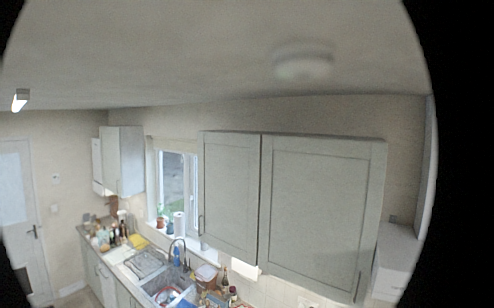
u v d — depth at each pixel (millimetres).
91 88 943
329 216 923
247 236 1214
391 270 632
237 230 1266
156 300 1846
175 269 2048
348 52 418
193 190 2191
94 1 239
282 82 818
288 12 276
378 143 769
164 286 2009
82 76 672
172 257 2163
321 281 960
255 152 1136
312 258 985
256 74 684
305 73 426
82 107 2299
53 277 2497
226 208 1309
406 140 912
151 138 2477
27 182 2242
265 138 1099
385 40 326
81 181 2809
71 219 2711
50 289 2451
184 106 1946
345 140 852
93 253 2427
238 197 1242
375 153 779
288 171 1039
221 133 1279
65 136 2600
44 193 2415
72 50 410
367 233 812
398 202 952
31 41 327
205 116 1784
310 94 1159
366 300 1057
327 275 939
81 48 403
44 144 2392
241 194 1226
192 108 1879
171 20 307
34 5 215
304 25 312
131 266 2040
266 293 1512
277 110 1364
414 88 707
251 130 1503
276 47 422
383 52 388
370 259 806
